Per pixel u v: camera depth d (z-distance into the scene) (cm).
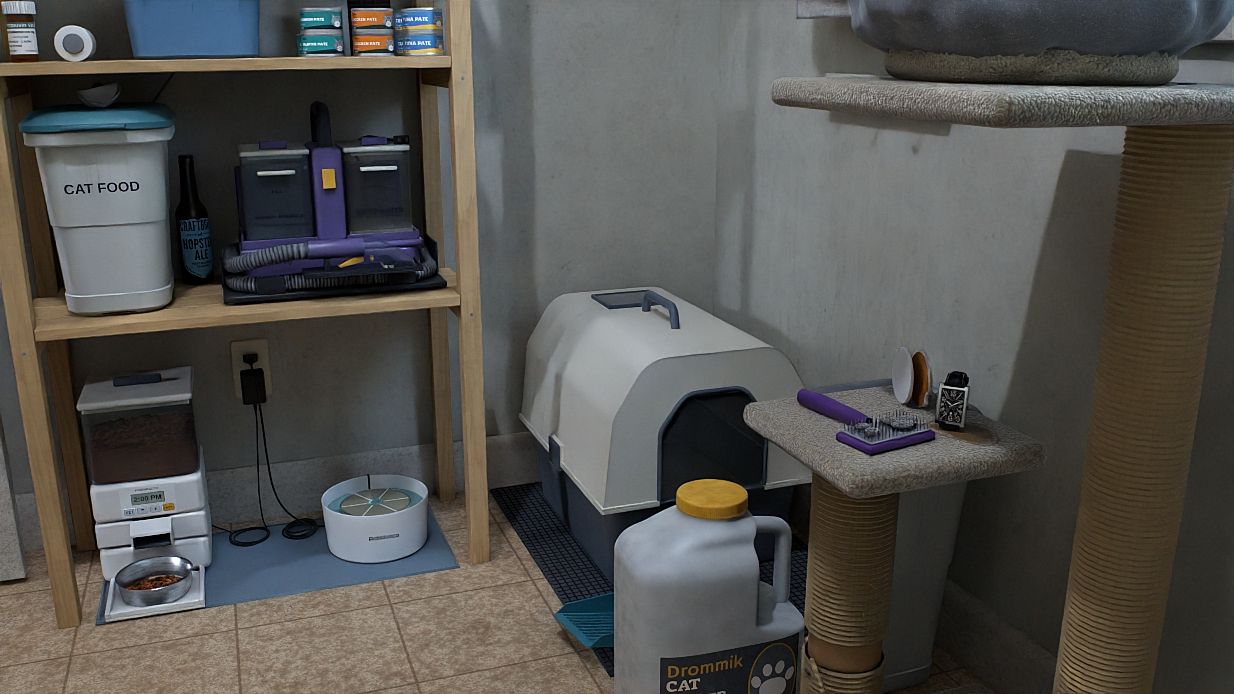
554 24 208.0
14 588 183.7
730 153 220.8
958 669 159.5
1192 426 103.9
